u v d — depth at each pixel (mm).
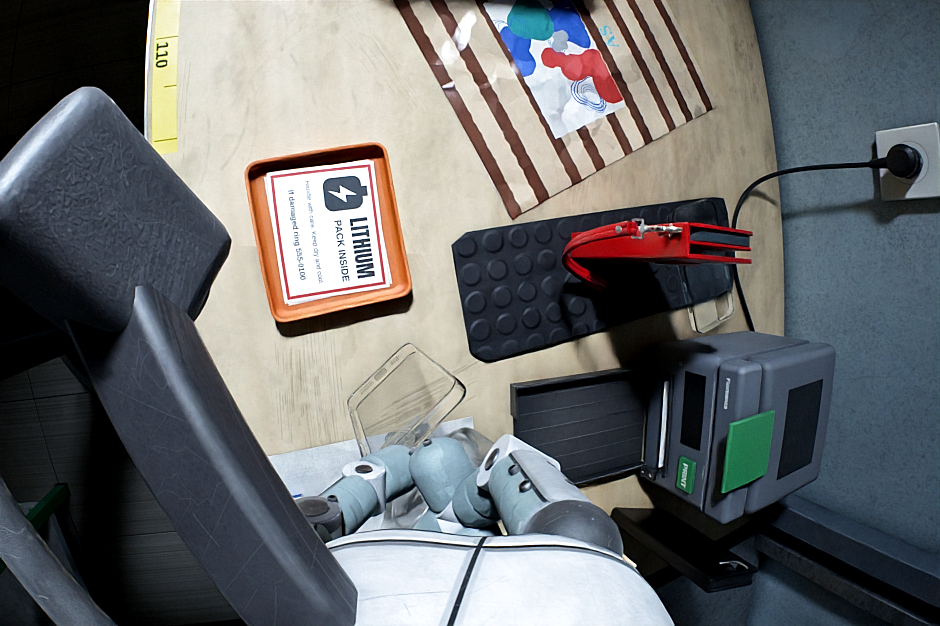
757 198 556
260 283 364
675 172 501
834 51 448
